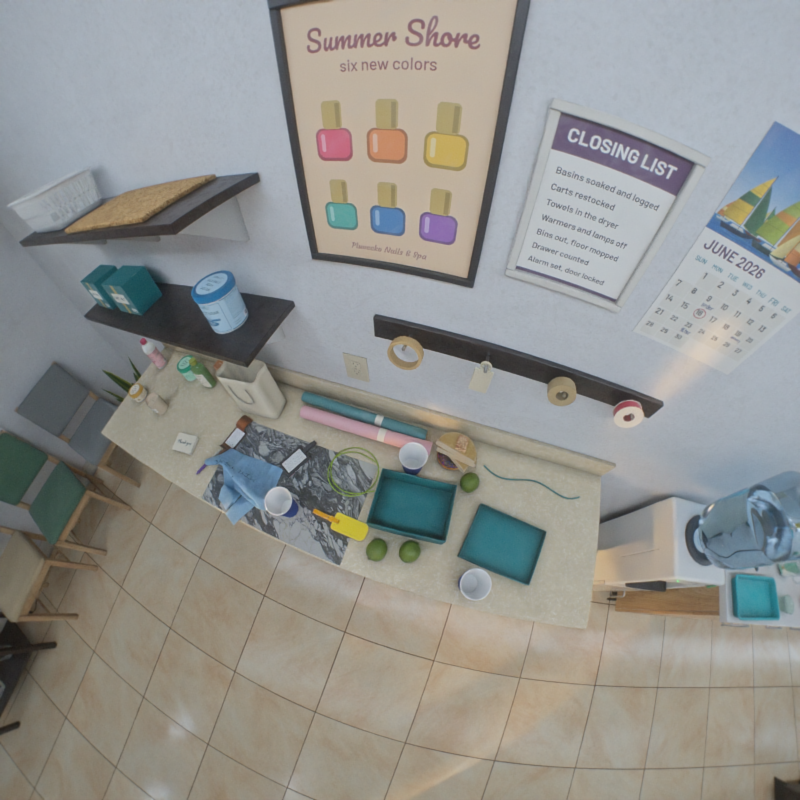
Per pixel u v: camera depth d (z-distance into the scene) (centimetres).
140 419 105.1
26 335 104.6
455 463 97.7
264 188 48.6
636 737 97.3
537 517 92.2
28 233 75.8
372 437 102.8
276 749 98.2
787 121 14.3
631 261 39.7
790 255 24.5
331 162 41.6
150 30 21.6
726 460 68.5
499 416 92.6
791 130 14.6
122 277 66.6
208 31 22.7
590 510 93.1
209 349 66.4
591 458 93.1
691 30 13.0
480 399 88.5
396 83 28.6
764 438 54.6
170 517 164.7
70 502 116.8
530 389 77.4
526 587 80.2
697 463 75.7
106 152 41.8
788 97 12.7
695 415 60.8
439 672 129.3
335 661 130.4
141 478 176.8
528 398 80.8
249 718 106.1
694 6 11.3
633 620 138.5
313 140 38.3
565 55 20.3
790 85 11.9
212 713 103.9
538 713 113.4
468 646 137.3
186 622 130.8
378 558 80.4
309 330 85.7
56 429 127.0
